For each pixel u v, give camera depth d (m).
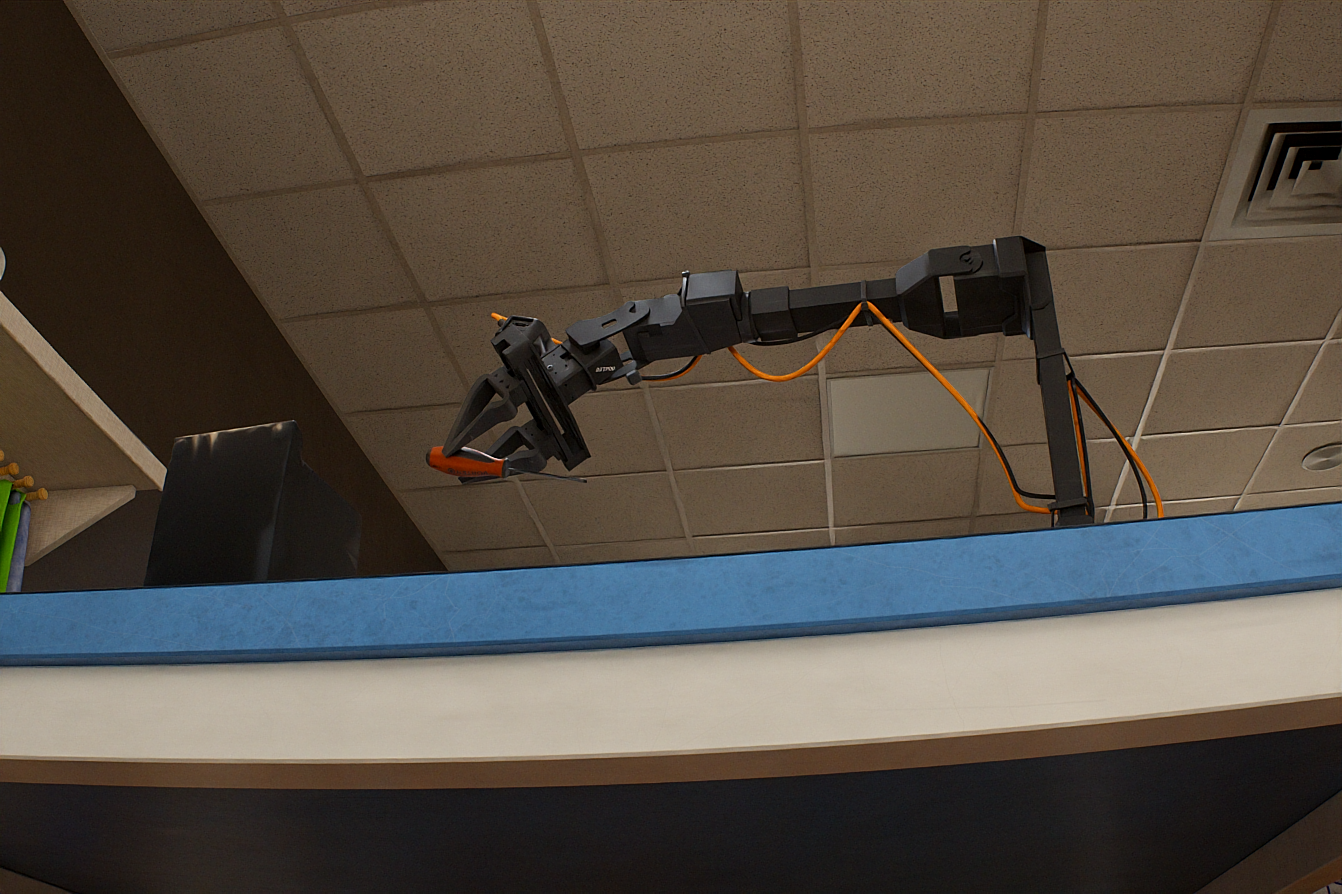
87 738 0.503
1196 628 0.455
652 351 1.152
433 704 0.489
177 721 0.501
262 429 0.860
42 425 2.300
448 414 4.519
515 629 0.488
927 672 0.465
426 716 0.486
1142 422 4.589
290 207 3.495
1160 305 3.934
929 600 0.468
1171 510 5.267
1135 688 0.448
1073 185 3.430
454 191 3.459
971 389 4.387
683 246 3.691
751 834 0.806
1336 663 0.438
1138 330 4.062
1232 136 3.223
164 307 3.256
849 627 0.474
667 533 5.394
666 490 5.046
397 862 0.908
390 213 3.534
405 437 4.661
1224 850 0.960
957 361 4.233
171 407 3.267
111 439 2.339
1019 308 1.067
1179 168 3.349
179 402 3.314
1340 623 0.445
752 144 3.307
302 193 3.443
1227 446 4.766
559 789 0.694
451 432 1.103
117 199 3.020
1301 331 4.050
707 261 3.754
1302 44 2.907
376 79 3.067
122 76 3.002
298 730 0.491
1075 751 0.479
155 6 2.806
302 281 3.805
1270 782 0.746
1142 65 3.009
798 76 3.078
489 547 5.517
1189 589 0.453
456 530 5.364
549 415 1.125
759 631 0.476
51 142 2.715
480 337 4.096
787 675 0.473
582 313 3.985
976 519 5.309
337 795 0.719
